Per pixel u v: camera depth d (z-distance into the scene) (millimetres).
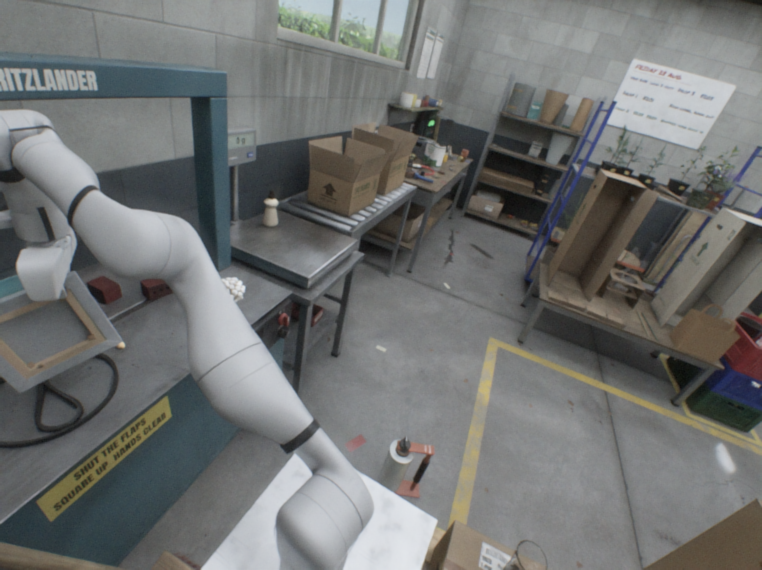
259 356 432
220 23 1273
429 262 3517
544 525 1558
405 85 3244
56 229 586
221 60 1342
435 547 1246
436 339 2518
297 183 2191
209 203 1145
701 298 2578
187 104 1283
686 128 3867
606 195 2546
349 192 1897
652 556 1529
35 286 561
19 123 488
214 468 1476
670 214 4311
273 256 1459
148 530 1196
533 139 4525
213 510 1345
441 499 1567
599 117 4149
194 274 476
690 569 787
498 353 2532
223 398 402
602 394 2390
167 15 1088
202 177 1106
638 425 2210
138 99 1112
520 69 4233
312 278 1416
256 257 1440
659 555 1538
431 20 3215
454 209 4686
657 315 2593
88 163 1049
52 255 578
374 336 2406
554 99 3944
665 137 3980
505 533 1497
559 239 4392
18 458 649
